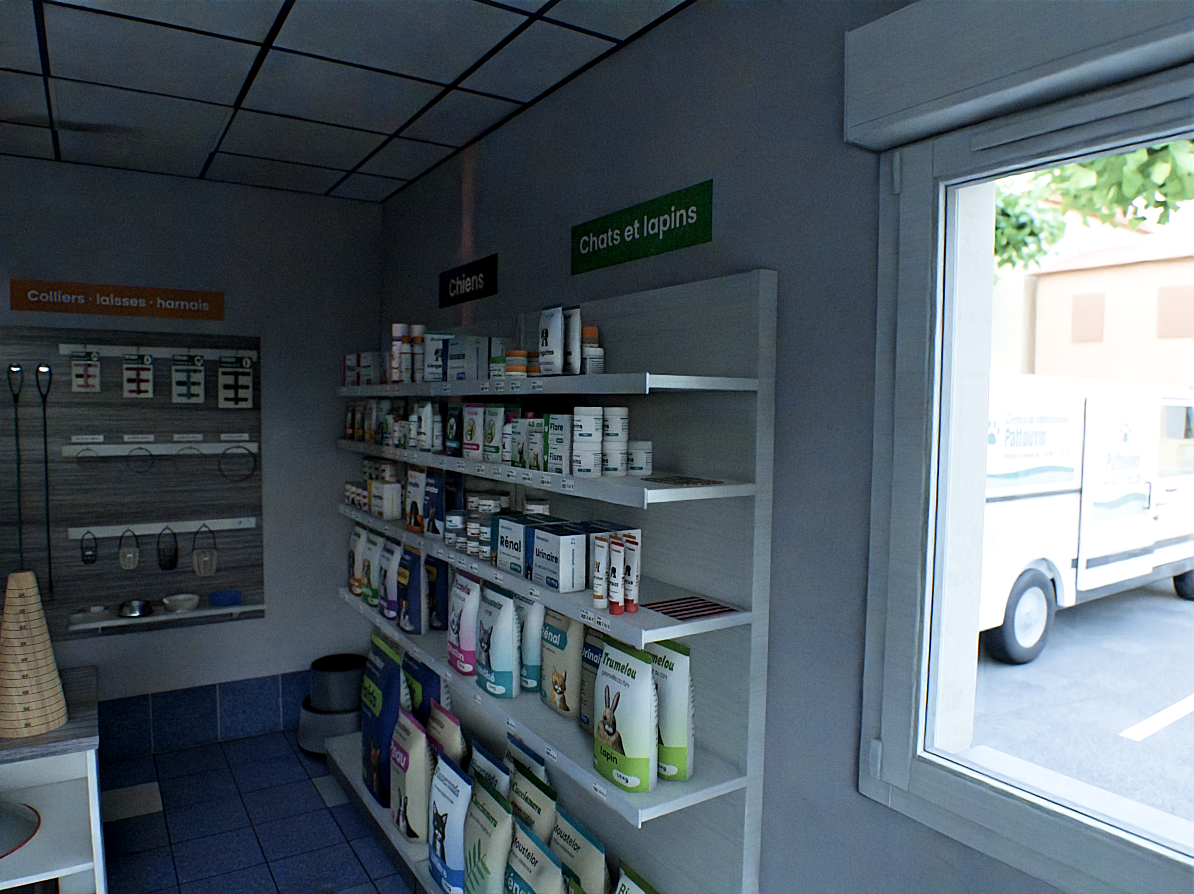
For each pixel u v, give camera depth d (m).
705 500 1.997
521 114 2.894
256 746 3.918
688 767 1.850
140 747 3.758
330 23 2.197
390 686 3.056
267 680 4.074
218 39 2.285
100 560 3.618
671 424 2.106
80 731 1.991
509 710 2.259
